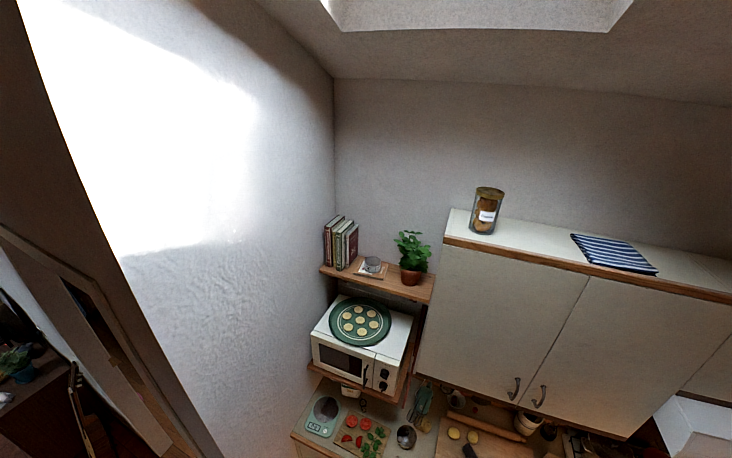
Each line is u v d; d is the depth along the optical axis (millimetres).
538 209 974
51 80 331
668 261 766
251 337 889
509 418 1413
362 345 1170
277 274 966
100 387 1393
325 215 1236
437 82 925
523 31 578
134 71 429
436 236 1183
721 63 490
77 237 507
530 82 804
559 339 809
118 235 460
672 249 838
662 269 725
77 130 374
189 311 637
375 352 1164
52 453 1502
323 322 1307
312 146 1017
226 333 772
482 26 599
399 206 1190
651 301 655
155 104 474
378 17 681
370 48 784
